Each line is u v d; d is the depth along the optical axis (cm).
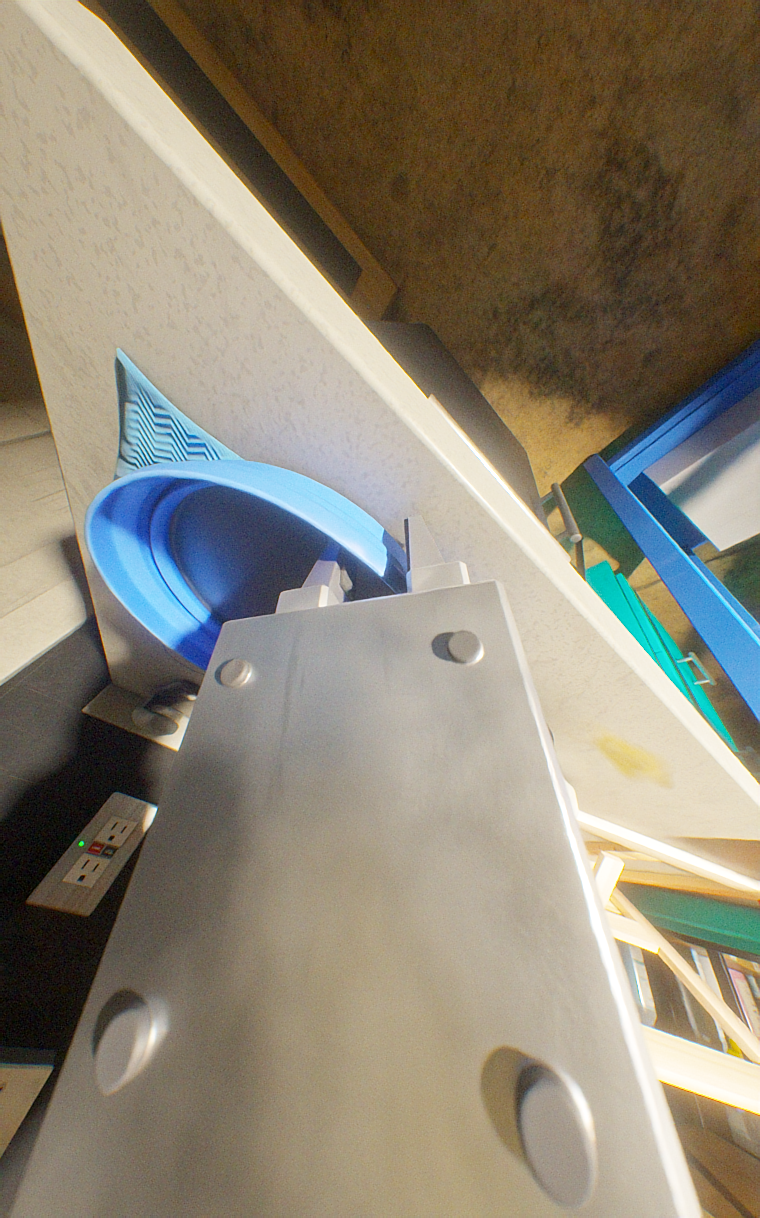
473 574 12.6
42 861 36.2
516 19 44.1
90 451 13.3
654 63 43.8
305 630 6.1
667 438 63.0
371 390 8.7
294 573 14.7
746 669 30.6
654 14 41.5
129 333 9.3
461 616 5.4
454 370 58.4
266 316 8.1
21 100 6.5
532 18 43.8
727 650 32.8
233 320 8.4
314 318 7.9
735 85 43.4
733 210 50.3
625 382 68.8
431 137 52.8
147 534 14.4
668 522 74.7
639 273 57.5
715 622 35.2
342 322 8.8
